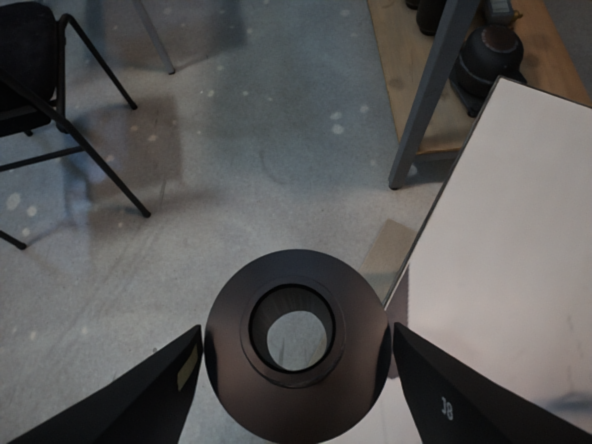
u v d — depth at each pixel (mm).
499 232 378
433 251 377
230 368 121
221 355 122
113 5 1676
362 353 120
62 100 921
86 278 1189
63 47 995
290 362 1041
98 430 70
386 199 1203
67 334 1126
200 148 1341
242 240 1192
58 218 1282
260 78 1440
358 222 1181
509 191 394
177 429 101
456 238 380
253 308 95
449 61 714
